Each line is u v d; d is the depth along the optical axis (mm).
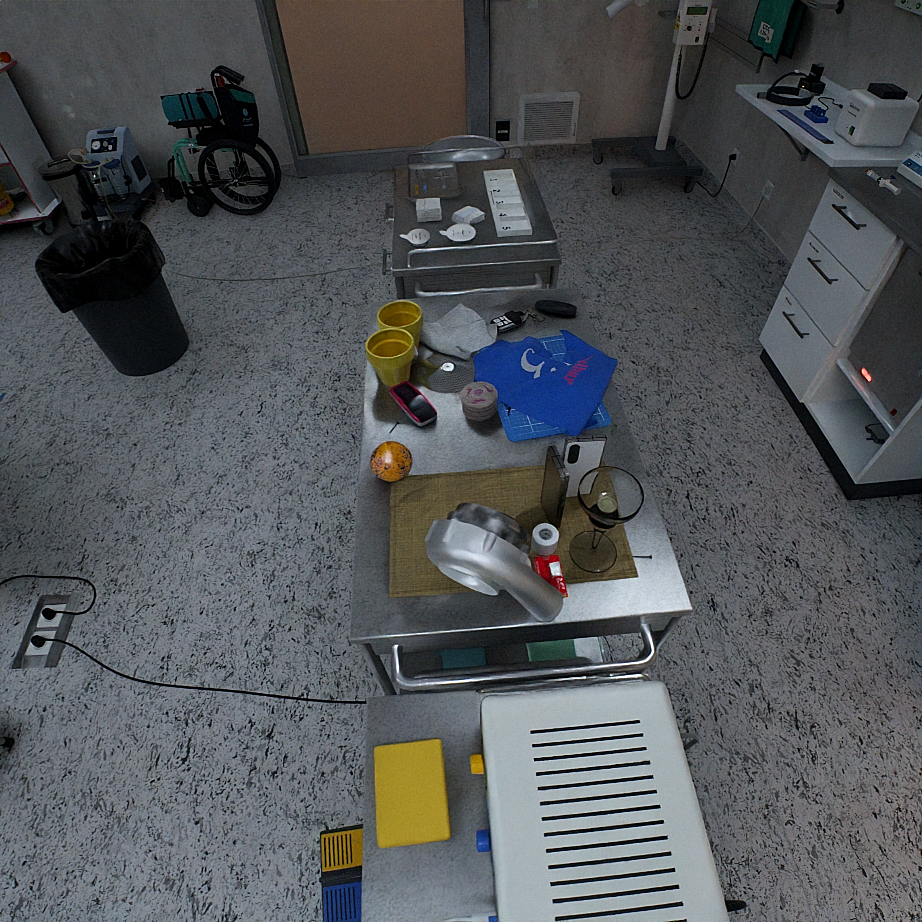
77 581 1922
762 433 2248
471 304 1385
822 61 2462
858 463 1969
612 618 846
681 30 3030
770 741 1505
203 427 2396
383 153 3932
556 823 603
